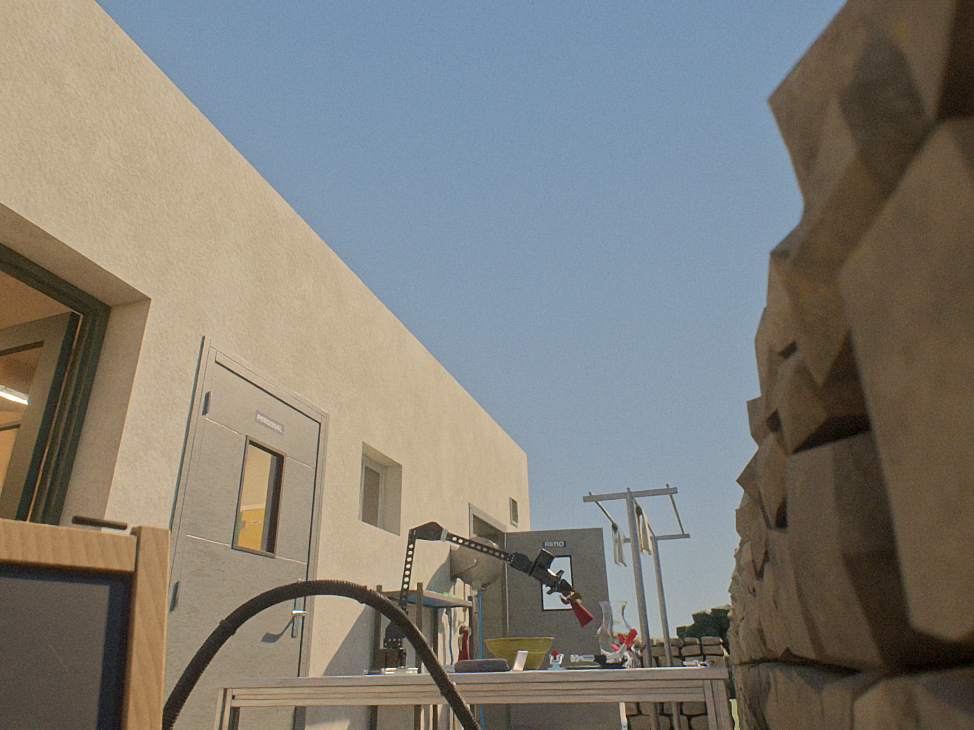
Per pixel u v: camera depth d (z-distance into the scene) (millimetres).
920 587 257
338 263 4269
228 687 1747
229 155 3326
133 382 2526
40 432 2459
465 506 5874
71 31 2496
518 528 7437
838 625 435
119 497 2386
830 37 378
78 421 2502
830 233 329
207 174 3138
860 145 289
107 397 2539
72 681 672
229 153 3329
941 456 218
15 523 698
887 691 341
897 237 229
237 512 2975
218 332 3041
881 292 245
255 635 2970
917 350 224
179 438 2710
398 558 4453
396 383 4853
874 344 255
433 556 5024
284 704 1693
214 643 1193
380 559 4207
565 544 6696
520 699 1525
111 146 2598
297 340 3668
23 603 673
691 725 8414
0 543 678
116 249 2545
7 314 3100
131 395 2507
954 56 193
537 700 1513
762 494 808
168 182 2875
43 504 2354
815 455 445
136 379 2542
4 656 639
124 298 2673
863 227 310
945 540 221
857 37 350
